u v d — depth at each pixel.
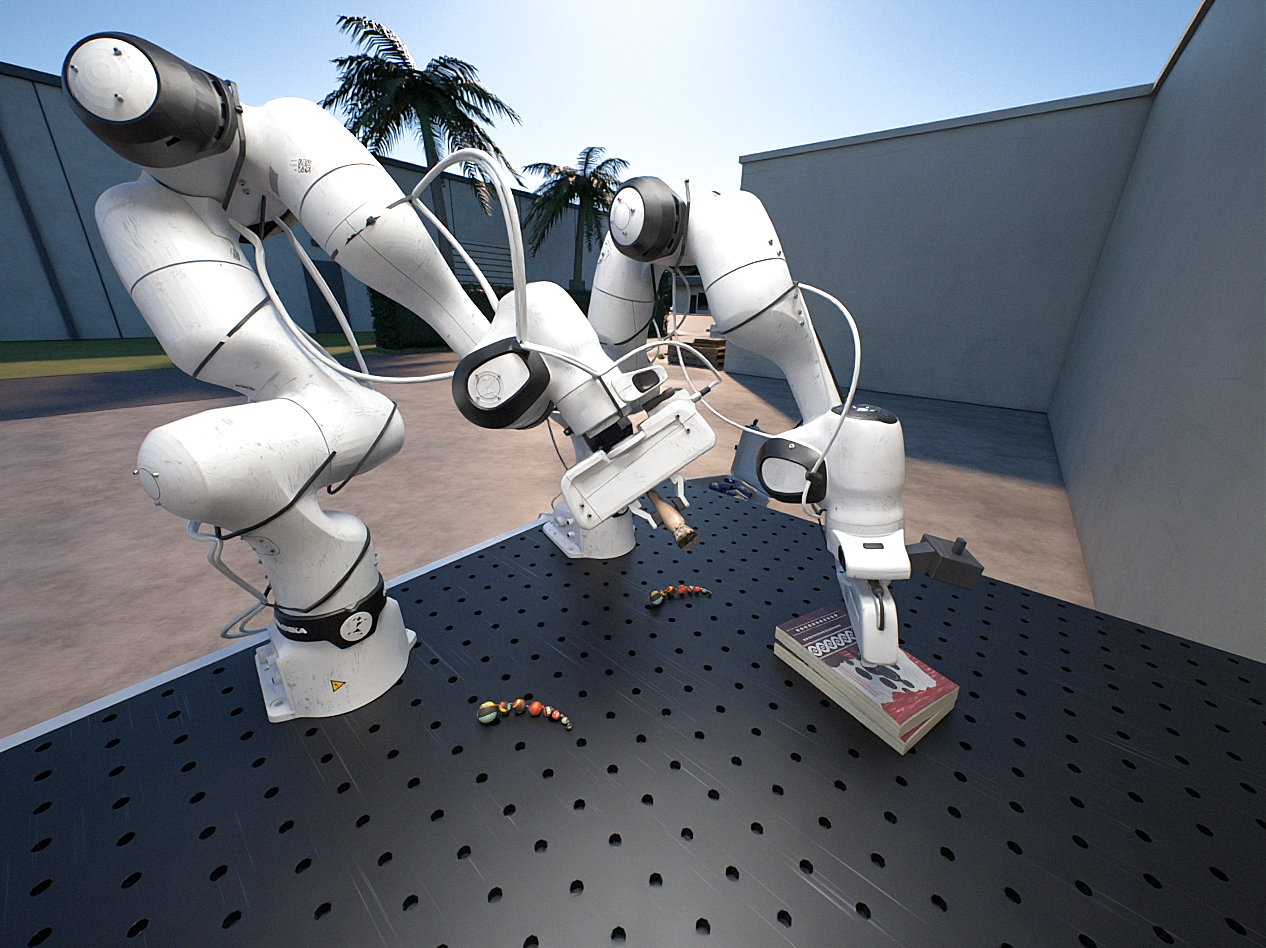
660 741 0.551
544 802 0.480
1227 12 2.863
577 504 0.532
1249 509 1.147
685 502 0.566
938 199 6.142
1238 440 1.290
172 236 0.452
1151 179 3.686
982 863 0.439
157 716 0.563
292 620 0.533
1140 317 2.744
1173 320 2.139
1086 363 4.125
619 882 0.416
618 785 0.500
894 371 6.978
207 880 0.408
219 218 0.491
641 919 0.392
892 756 0.542
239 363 0.483
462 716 0.576
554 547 0.974
